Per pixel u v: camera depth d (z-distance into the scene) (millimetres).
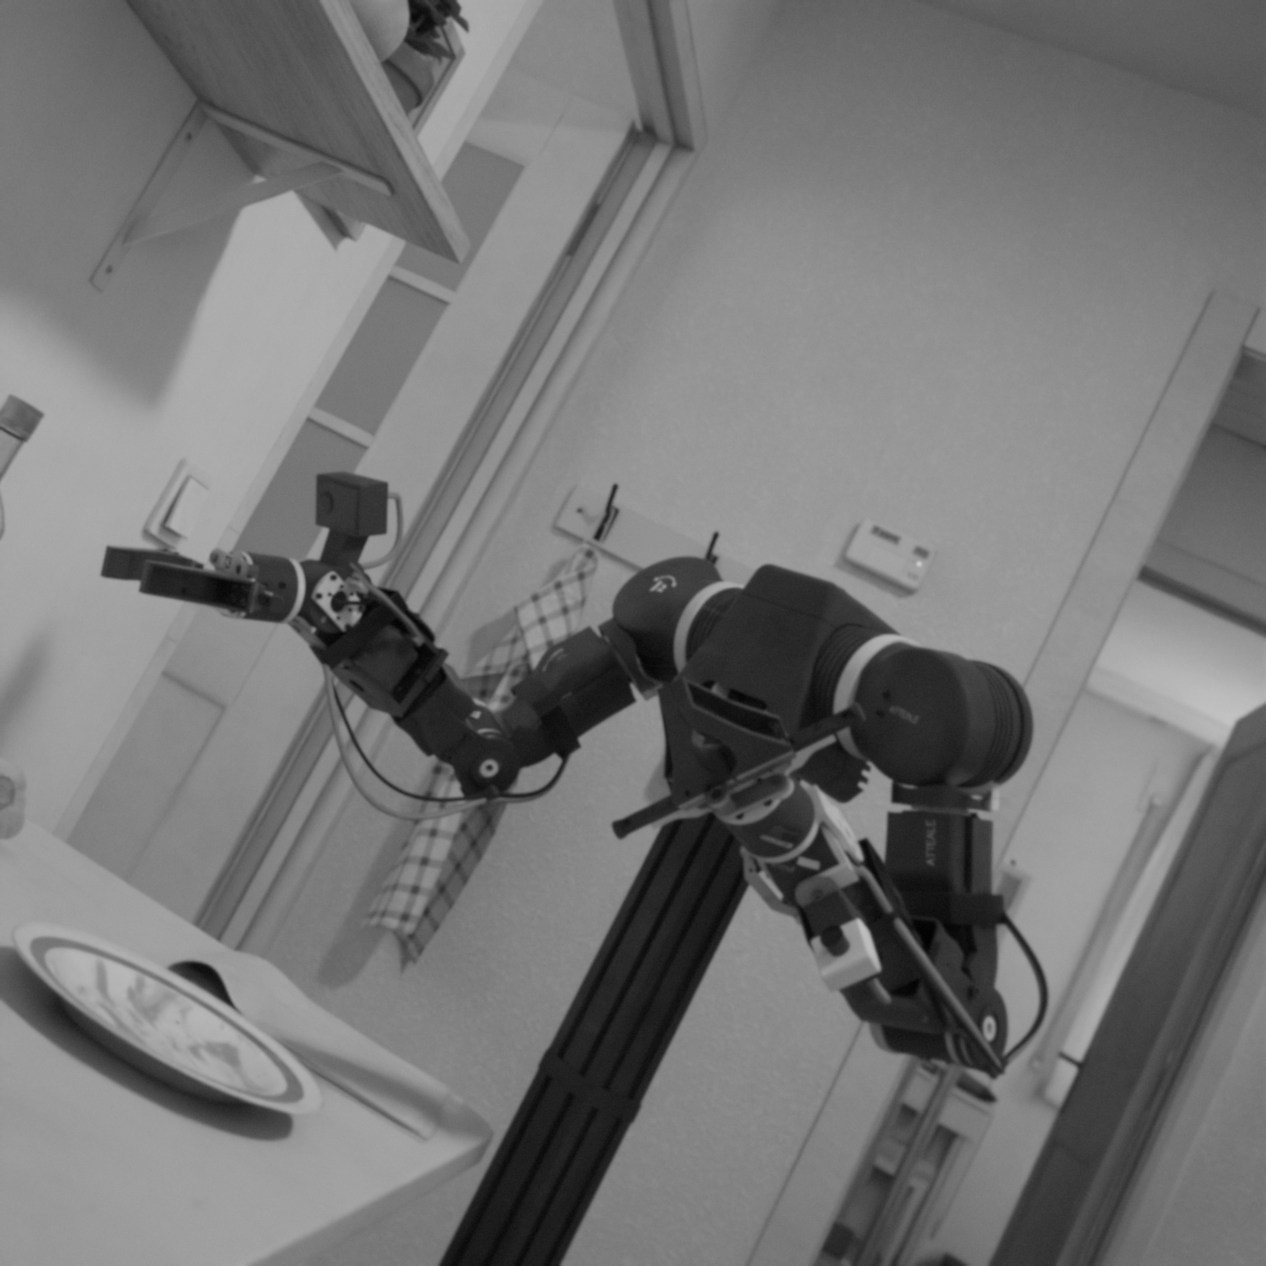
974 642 2499
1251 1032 3309
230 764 2604
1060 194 2672
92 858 2611
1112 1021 4057
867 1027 2365
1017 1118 7016
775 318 2722
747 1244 2332
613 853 2531
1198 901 3721
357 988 2561
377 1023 2539
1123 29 2605
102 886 1269
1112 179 2659
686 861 1356
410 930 2457
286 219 1626
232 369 1660
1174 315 2573
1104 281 2614
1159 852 7090
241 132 1422
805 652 1340
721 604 1449
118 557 1339
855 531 2590
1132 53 2651
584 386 2764
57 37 1204
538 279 2728
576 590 2574
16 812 1187
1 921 997
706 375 2721
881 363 2659
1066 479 2538
